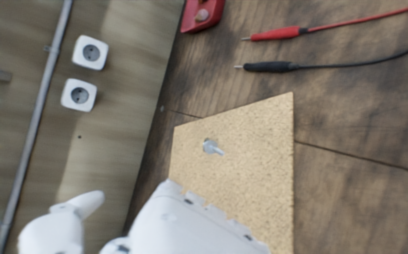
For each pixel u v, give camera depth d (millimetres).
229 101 468
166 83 720
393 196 237
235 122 434
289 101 352
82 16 626
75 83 593
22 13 566
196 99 566
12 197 581
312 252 285
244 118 418
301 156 323
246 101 430
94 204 168
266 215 340
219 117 474
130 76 703
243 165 396
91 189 686
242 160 400
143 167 718
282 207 323
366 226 249
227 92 479
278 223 323
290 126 341
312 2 364
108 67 671
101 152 688
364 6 300
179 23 741
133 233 111
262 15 447
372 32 286
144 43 711
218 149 420
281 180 334
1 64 558
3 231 580
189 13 651
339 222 269
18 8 561
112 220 725
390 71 262
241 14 499
